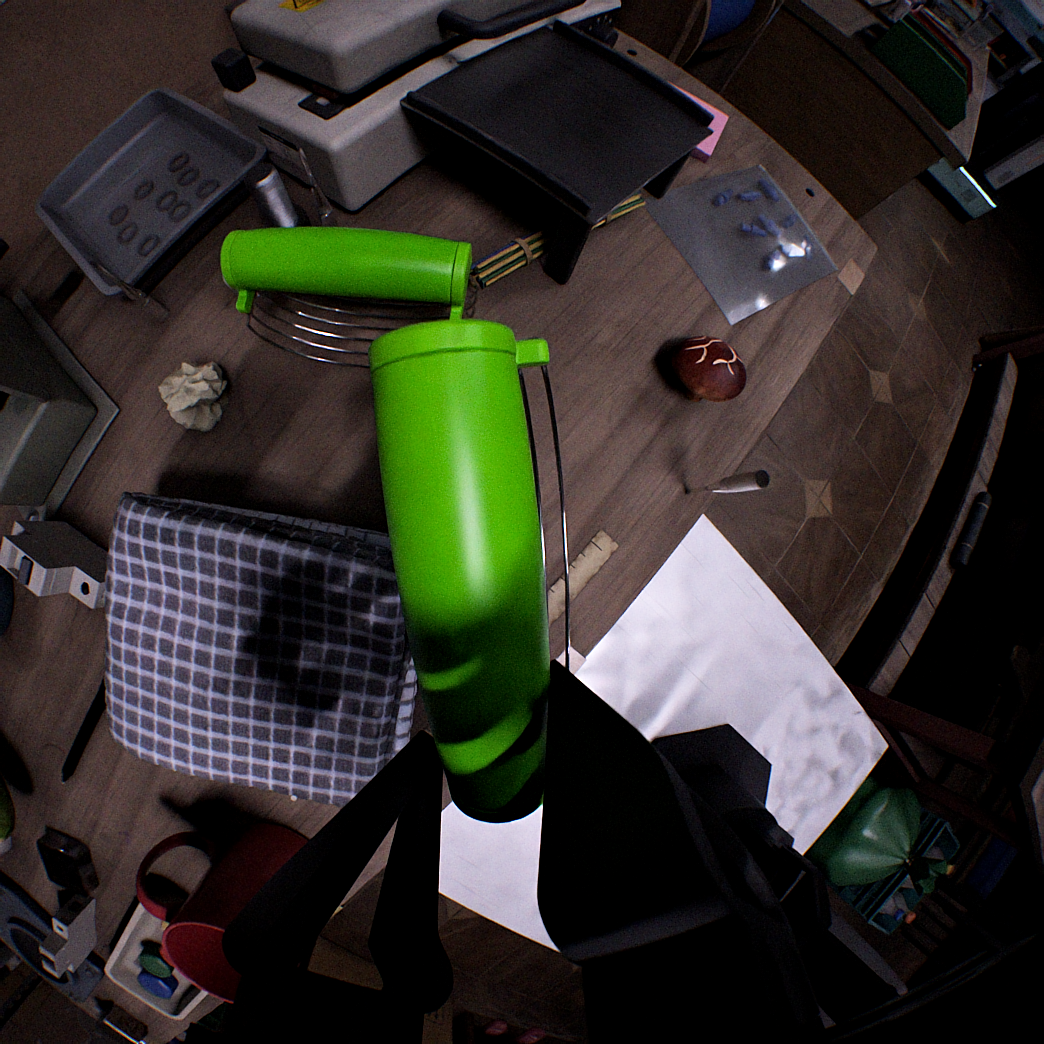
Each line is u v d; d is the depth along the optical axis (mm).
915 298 1175
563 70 174
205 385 205
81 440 220
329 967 961
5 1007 309
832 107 401
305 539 183
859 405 1153
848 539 1169
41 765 227
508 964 1129
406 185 237
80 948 206
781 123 493
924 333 1184
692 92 253
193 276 226
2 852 209
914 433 1187
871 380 1157
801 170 266
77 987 217
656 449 262
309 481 243
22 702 224
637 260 255
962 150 296
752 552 1129
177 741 175
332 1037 50
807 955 190
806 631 1163
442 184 240
